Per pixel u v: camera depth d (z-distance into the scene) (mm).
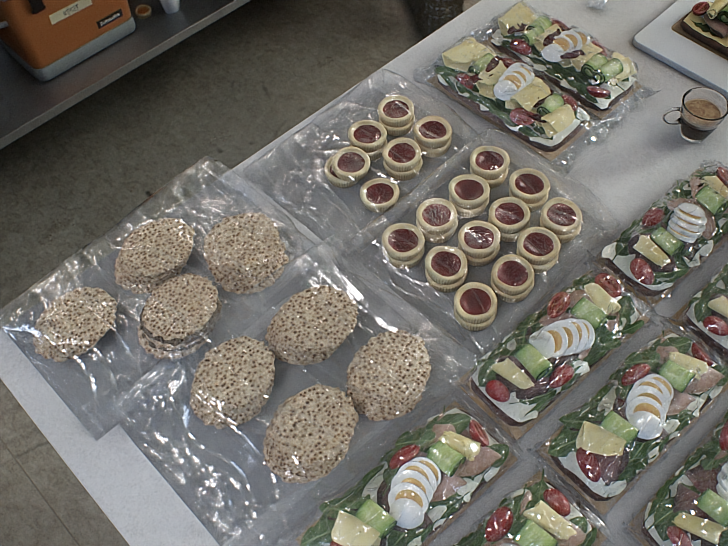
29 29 2131
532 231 1019
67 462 896
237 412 902
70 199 2317
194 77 2594
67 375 958
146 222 2261
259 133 2444
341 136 1166
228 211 1093
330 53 2641
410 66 1246
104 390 945
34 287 2146
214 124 2471
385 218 1079
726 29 1224
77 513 1796
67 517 1791
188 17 2424
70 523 1783
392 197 1082
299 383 944
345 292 968
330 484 874
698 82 1212
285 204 1097
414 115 1165
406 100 1155
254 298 1013
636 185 1100
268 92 2544
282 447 861
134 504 867
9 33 2187
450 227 1029
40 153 2424
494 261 1035
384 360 923
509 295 984
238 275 1006
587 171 1117
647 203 1082
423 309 997
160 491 874
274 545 839
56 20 2174
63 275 2166
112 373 958
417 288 1015
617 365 946
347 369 929
